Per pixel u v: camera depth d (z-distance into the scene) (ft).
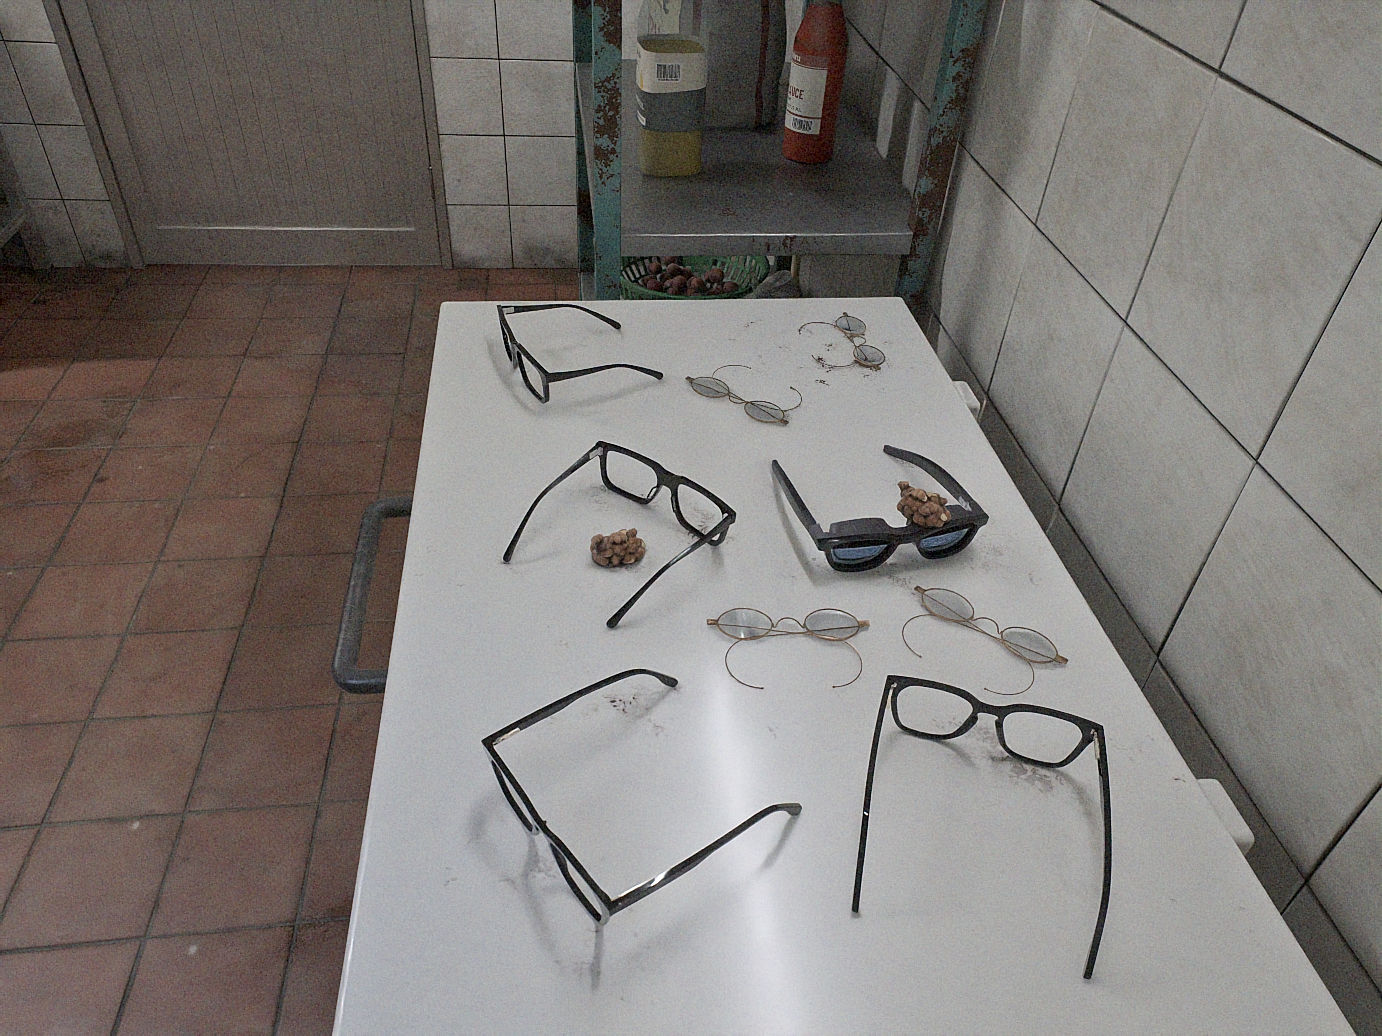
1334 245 2.101
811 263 6.245
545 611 2.481
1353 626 2.084
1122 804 2.130
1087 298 3.044
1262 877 2.390
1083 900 1.955
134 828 5.153
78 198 9.319
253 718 5.712
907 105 4.498
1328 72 2.108
